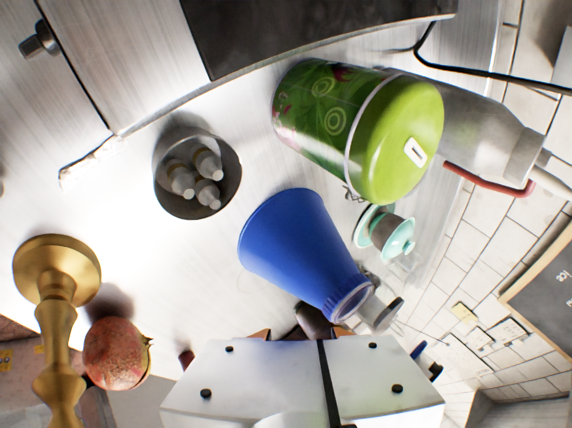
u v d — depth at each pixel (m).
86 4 0.062
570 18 0.142
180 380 0.114
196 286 0.288
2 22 0.062
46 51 0.073
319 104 0.175
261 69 0.193
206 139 0.198
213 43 0.107
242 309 0.378
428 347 1.024
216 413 0.092
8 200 0.111
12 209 0.116
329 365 0.136
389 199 0.192
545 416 0.401
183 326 0.312
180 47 0.101
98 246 0.182
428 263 0.645
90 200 0.160
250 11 0.107
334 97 0.166
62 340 0.118
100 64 0.082
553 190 0.159
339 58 0.232
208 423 0.089
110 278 0.205
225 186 0.211
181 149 0.188
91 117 0.132
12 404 0.564
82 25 0.066
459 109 0.200
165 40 0.095
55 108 0.111
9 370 0.664
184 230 0.236
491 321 0.559
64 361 0.108
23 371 0.709
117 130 0.106
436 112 0.165
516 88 0.254
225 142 0.175
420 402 0.094
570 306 0.307
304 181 0.306
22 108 0.095
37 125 0.107
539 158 0.176
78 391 0.101
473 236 0.485
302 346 0.161
